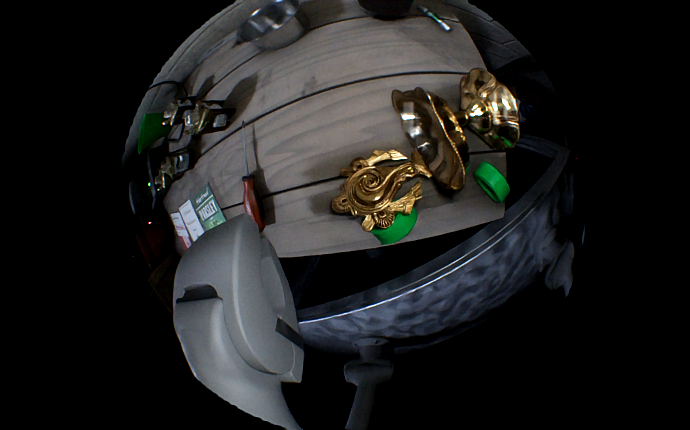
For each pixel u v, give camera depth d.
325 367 2.003
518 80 0.404
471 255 0.247
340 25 0.123
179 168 0.187
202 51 0.104
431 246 1.141
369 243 0.228
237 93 0.166
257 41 0.101
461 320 0.317
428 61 0.134
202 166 0.212
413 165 0.162
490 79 0.080
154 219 0.940
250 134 0.188
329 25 0.124
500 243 0.224
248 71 0.152
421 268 0.310
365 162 0.178
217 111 0.142
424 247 1.149
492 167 0.137
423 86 0.149
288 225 0.231
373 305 0.301
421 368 2.510
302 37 0.133
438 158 0.148
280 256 0.256
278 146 0.191
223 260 0.076
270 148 0.193
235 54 0.138
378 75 0.151
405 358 2.090
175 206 0.261
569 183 0.137
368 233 0.222
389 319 0.318
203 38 0.066
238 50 0.135
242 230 0.100
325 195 0.209
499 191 0.133
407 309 0.299
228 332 0.050
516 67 0.142
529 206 0.203
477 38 0.194
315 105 0.170
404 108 0.148
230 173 0.211
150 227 0.233
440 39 0.115
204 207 0.240
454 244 1.118
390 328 0.335
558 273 0.114
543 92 0.251
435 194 0.193
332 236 0.229
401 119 0.158
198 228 0.265
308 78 0.157
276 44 0.123
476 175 0.158
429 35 0.116
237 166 0.206
